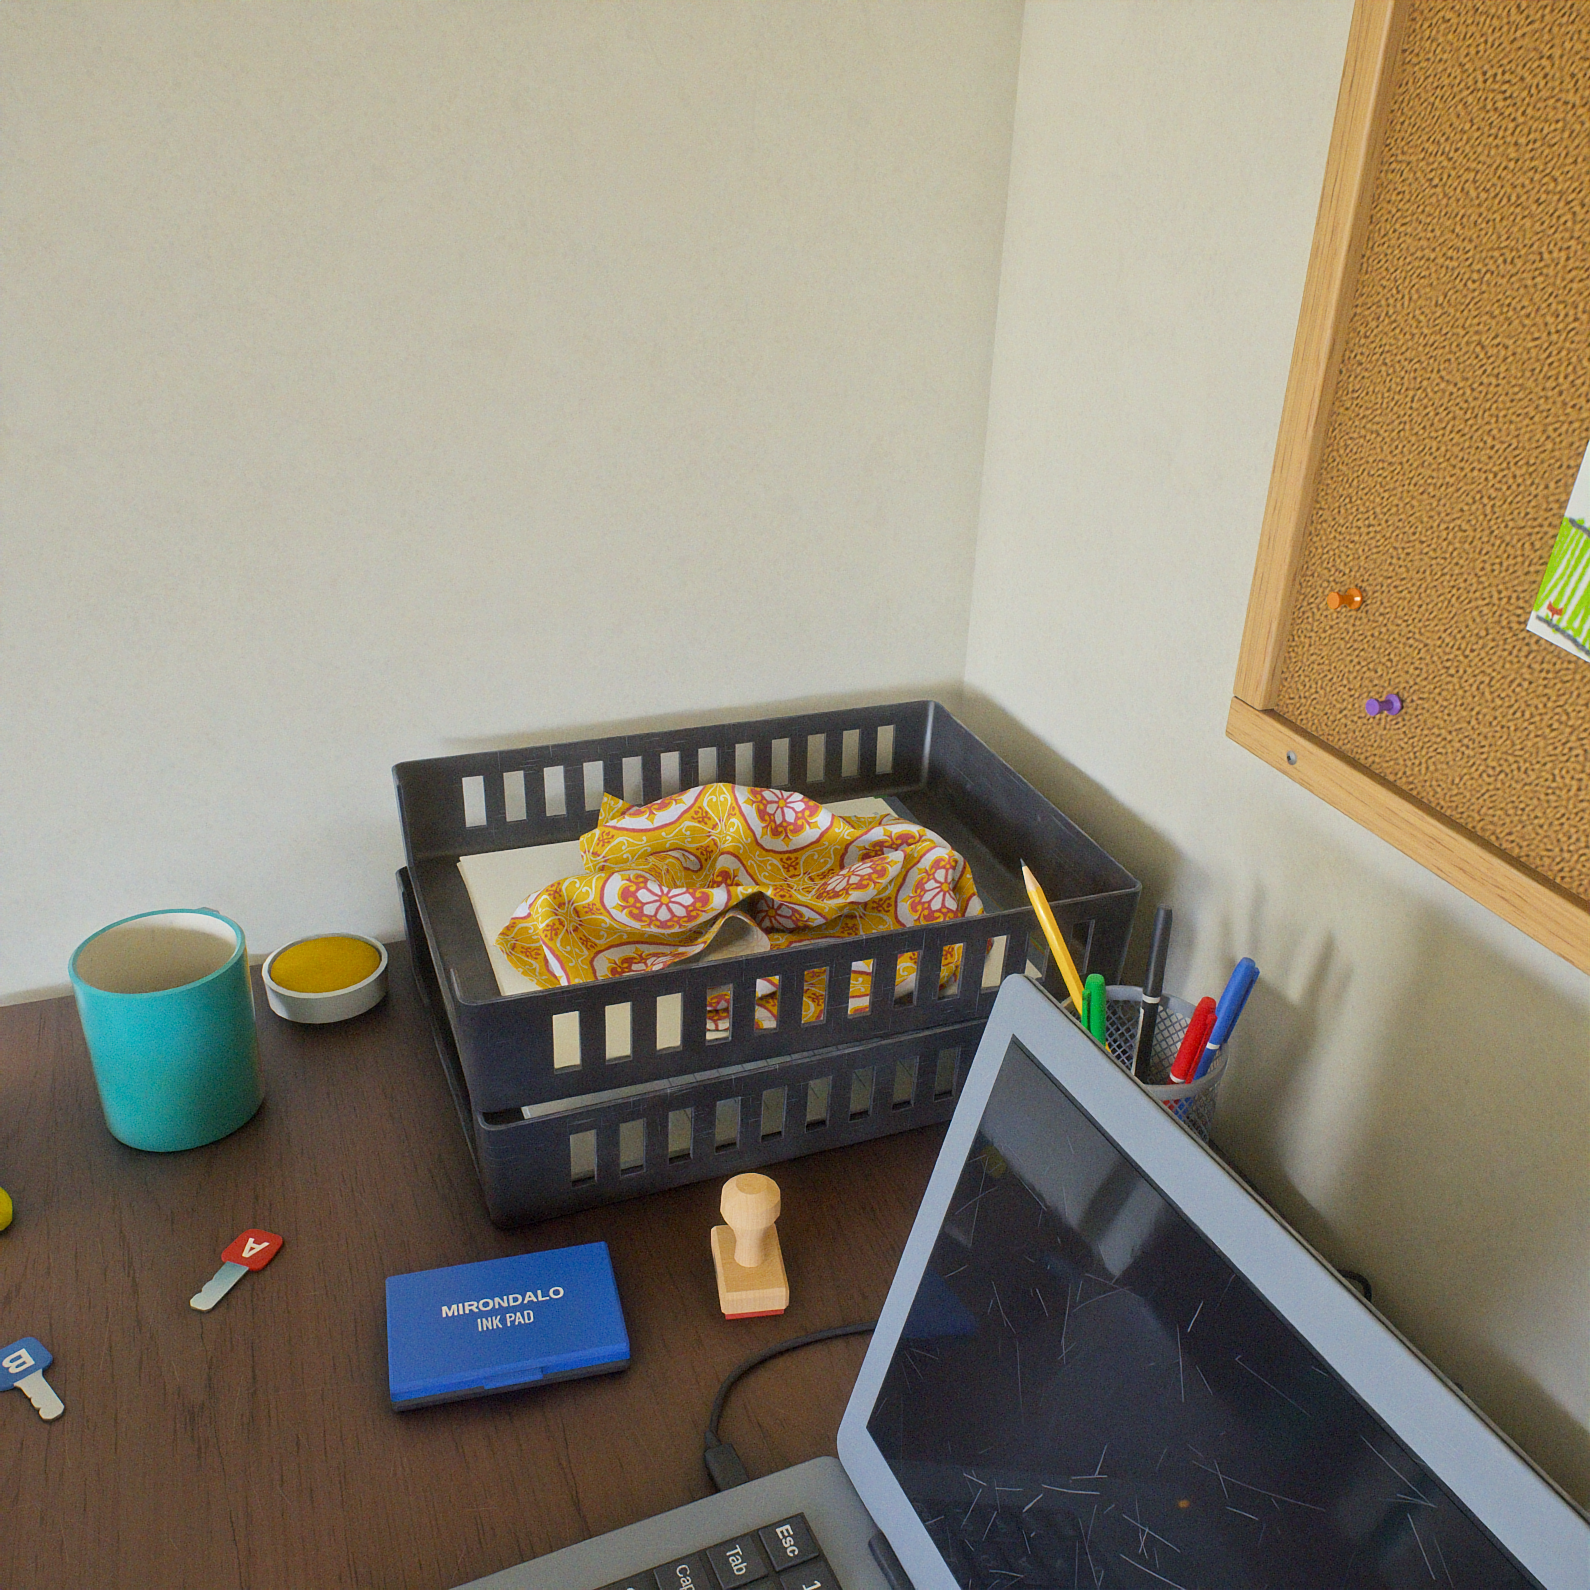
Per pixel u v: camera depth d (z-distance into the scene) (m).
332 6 0.724
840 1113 0.755
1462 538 0.586
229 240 0.751
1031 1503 0.480
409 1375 0.611
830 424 0.911
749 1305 0.660
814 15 0.806
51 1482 0.580
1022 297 0.889
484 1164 0.694
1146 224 0.767
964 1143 0.528
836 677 0.990
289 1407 0.615
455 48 0.751
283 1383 0.625
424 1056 0.827
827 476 0.925
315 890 0.921
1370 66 0.585
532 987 0.762
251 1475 0.585
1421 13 0.570
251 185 0.744
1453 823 0.607
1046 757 0.937
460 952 0.796
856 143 0.843
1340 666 0.661
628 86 0.787
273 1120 0.775
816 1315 0.668
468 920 0.825
